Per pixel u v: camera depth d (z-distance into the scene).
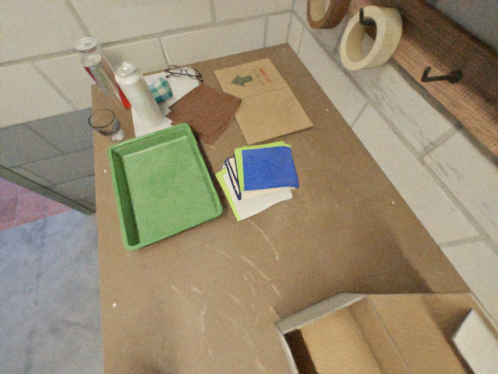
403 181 0.531
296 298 0.441
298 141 0.622
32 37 0.587
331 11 0.483
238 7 0.691
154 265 0.469
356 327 0.416
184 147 0.607
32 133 0.826
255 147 0.598
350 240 0.494
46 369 1.093
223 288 0.449
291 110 0.654
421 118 0.444
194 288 0.449
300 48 0.777
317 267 0.468
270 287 0.450
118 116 0.664
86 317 1.194
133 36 0.663
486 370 0.184
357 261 0.474
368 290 0.448
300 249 0.485
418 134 0.460
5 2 0.516
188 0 0.632
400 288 0.450
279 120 0.637
